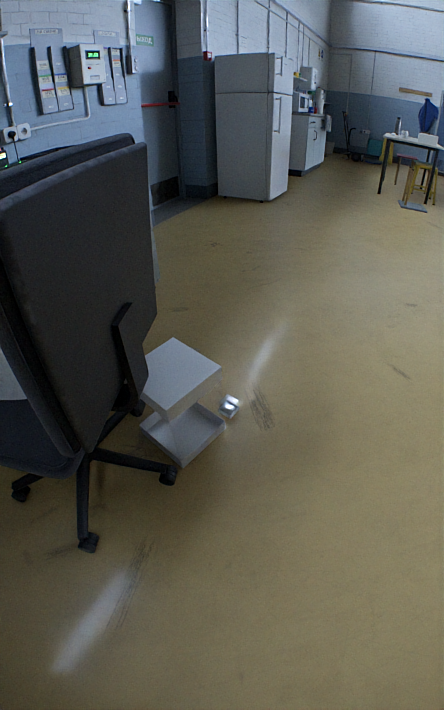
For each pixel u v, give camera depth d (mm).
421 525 816
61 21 1132
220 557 777
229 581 729
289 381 1266
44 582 683
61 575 706
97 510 861
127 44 1599
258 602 688
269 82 2311
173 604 679
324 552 781
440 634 577
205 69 2394
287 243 2308
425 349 1413
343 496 905
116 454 895
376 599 674
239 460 1005
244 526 843
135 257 571
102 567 737
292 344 1436
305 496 910
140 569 742
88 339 436
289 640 614
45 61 1197
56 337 353
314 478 954
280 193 3250
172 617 654
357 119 6001
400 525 823
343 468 977
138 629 624
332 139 6527
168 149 2838
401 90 5179
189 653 589
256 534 826
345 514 861
